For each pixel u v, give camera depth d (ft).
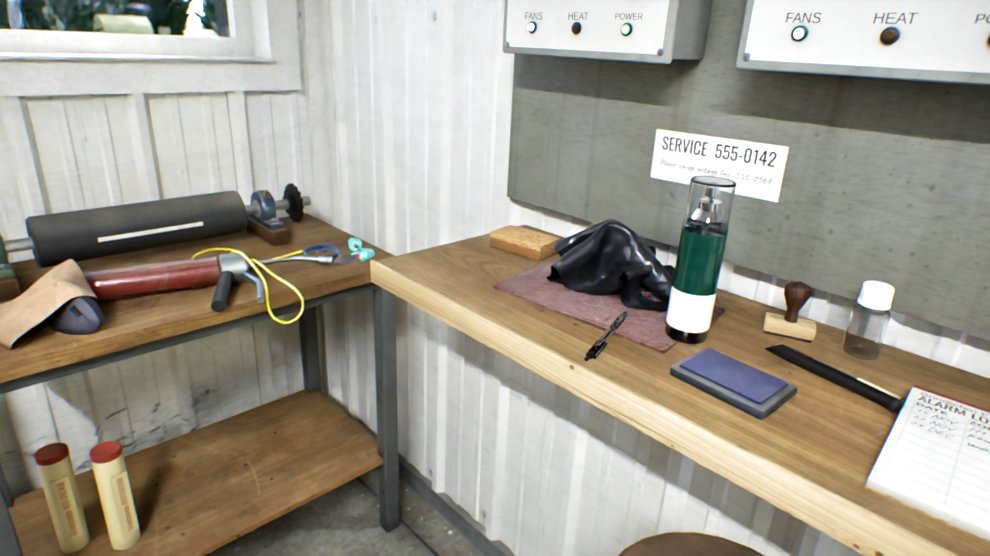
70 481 3.889
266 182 5.366
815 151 2.494
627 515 3.897
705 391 2.077
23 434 4.609
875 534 1.545
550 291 2.839
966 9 1.789
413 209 4.939
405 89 4.647
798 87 2.488
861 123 2.350
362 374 6.269
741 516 3.282
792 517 3.063
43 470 3.768
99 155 4.425
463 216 4.464
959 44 1.818
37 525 4.223
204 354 5.428
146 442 5.295
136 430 5.203
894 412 2.021
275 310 3.921
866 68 2.007
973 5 1.775
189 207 4.268
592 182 3.375
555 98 3.439
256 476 4.783
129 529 4.036
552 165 3.565
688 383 2.126
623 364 2.245
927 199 2.247
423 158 4.670
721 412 1.976
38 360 2.996
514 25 3.095
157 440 5.353
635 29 2.597
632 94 3.067
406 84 4.629
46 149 4.196
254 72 4.943
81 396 4.759
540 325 2.524
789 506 1.703
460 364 4.906
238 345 5.623
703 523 3.479
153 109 4.581
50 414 4.688
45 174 4.233
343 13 5.070
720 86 2.726
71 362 3.102
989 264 2.153
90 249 3.881
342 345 6.298
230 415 5.790
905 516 1.563
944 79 1.865
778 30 2.180
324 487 4.702
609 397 2.116
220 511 4.421
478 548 5.203
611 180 3.277
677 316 2.371
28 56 3.884
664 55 2.526
